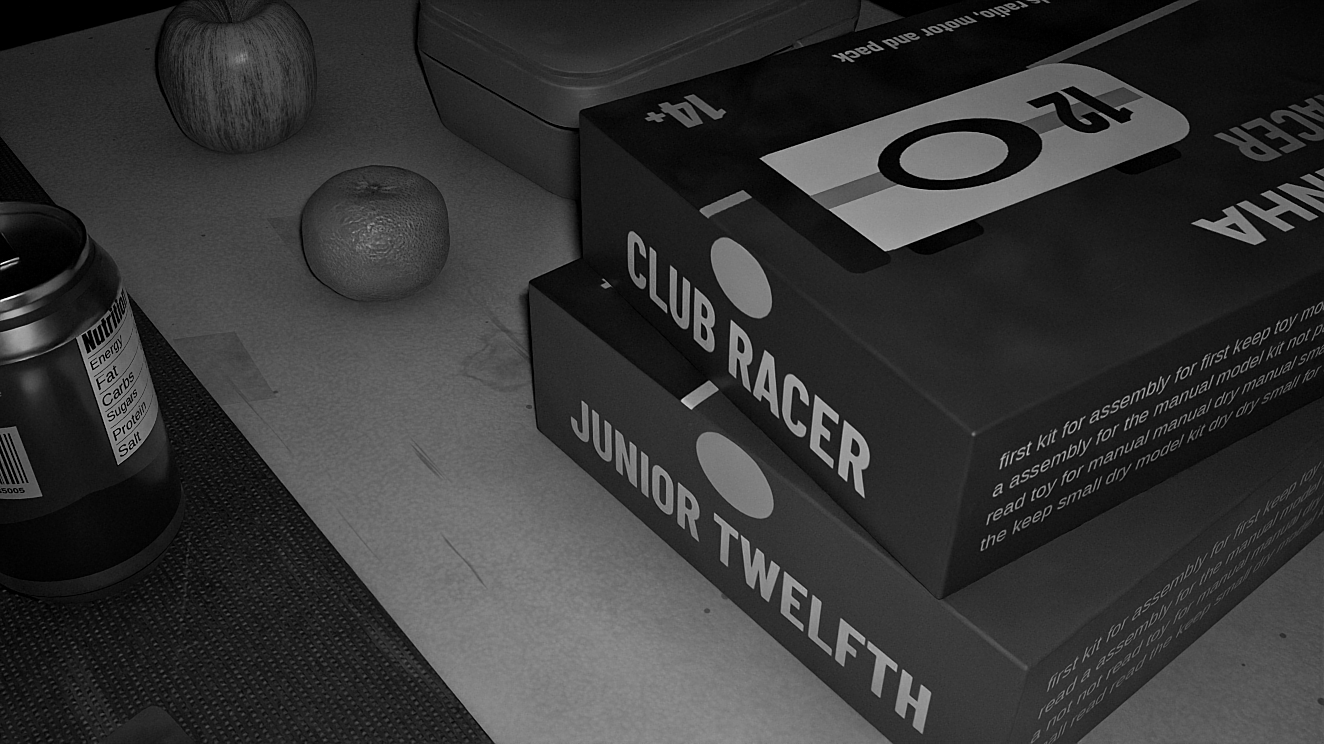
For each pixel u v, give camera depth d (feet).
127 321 1.336
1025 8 1.682
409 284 1.868
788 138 1.424
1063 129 1.445
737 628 1.458
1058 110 1.478
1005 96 1.501
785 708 1.378
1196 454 1.316
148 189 2.137
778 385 1.293
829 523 1.273
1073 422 1.144
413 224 1.840
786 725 1.362
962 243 1.273
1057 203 1.330
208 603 1.460
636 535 1.564
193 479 1.609
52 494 1.330
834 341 1.187
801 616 1.377
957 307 1.194
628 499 1.579
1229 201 1.336
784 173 1.368
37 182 2.122
